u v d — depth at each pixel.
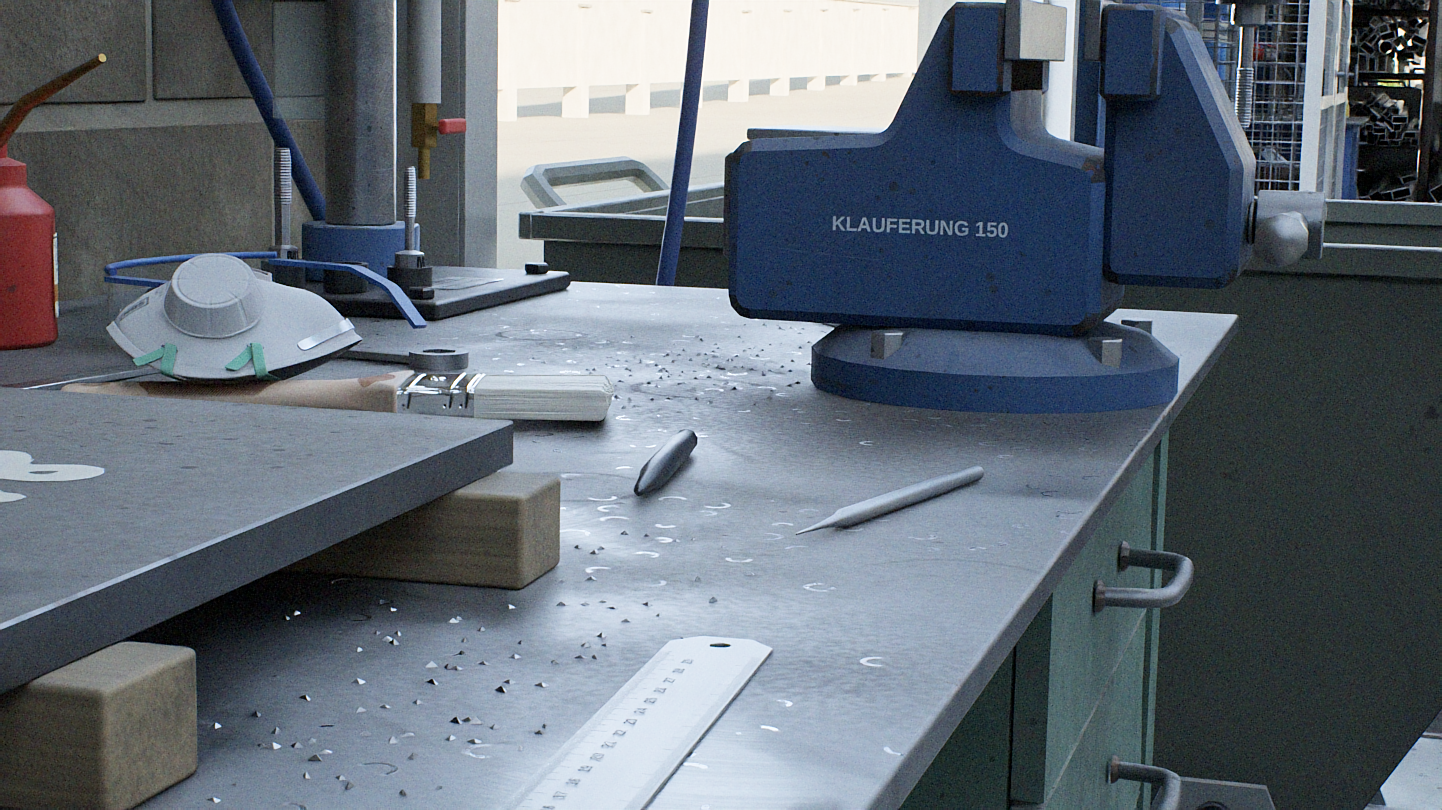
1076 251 1.113
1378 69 15.571
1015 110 1.134
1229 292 1.833
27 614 0.485
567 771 0.527
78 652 0.504
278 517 0.595
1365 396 1.813
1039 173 1.113
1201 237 1.100
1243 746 1.879
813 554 0.772
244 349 1.038
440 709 0.579
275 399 1.039
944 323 1.140
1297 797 1.872
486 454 0.735
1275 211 1.122
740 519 0.828
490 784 0.520
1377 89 21.299
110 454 0.678
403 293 1.381
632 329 1.410
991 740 1.090
